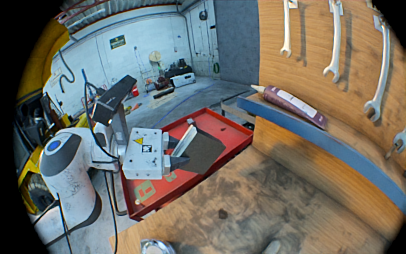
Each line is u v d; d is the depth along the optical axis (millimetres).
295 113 198
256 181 364
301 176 340
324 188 271
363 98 112
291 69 222
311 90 209
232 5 2297
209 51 4364
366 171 83
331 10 64
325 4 63
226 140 656
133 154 193
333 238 153
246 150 474
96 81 3190
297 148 314
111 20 2091
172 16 3757
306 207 262
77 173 94
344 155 116
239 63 3587
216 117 839
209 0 2616
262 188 342
